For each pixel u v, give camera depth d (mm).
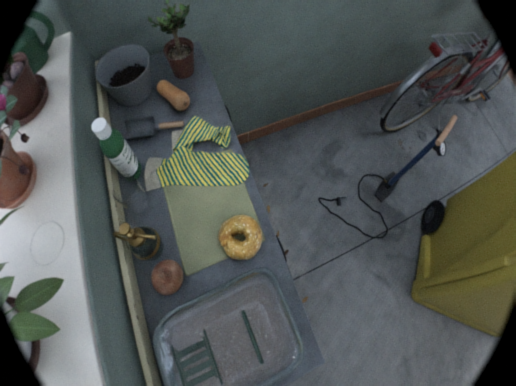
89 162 590
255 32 1056
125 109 788
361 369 1249
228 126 760
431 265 1354
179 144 731
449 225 1315
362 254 1485
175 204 676
